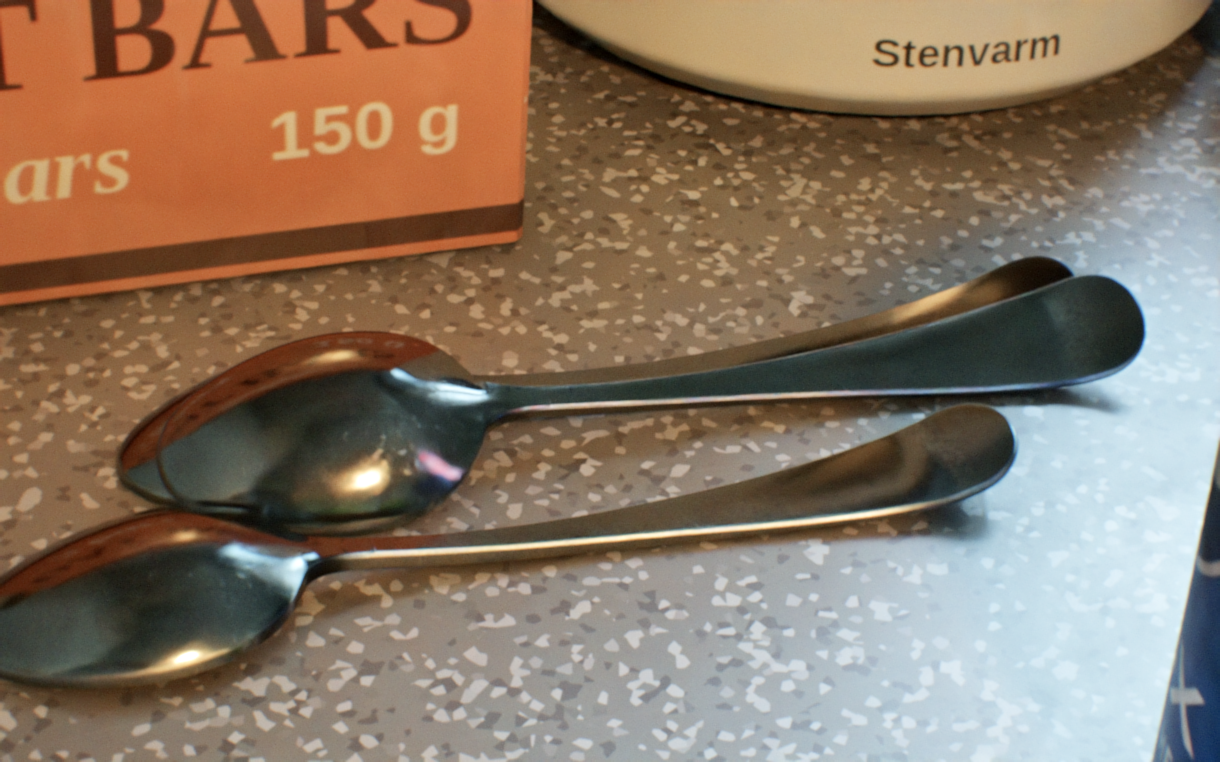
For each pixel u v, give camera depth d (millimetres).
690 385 457
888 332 479
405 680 404
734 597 423
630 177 526
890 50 525
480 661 409
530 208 515
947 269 502
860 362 466
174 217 480
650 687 405
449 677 405
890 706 403
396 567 421
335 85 473
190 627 399
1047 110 553
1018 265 490
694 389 457
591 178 525
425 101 480
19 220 471
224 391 439
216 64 464
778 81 531
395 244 496
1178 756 349
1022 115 551
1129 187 529
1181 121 552
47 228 474
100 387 463
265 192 482
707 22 530
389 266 497
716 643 414
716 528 433
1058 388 472
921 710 402
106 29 454
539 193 520
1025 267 489
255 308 485
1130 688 407
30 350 472
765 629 417
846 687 406
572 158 531
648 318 486
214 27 460
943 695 405
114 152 469
